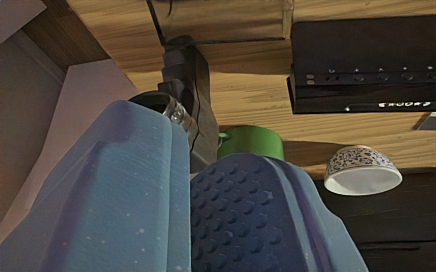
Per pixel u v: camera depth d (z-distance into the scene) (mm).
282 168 63
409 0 264
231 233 60
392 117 390
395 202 468
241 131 408
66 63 1281
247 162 67
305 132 423
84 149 53
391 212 459
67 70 1313
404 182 488
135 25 297
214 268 59
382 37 268
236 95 370
